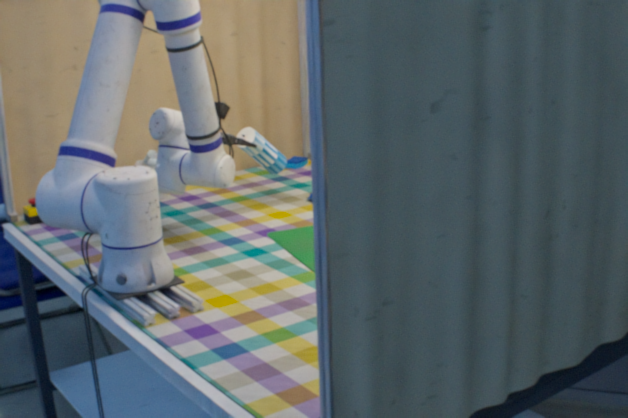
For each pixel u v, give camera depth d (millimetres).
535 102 1488
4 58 2782
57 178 2176
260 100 3424
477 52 1378
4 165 2826
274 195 3065
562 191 1596
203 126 2426
